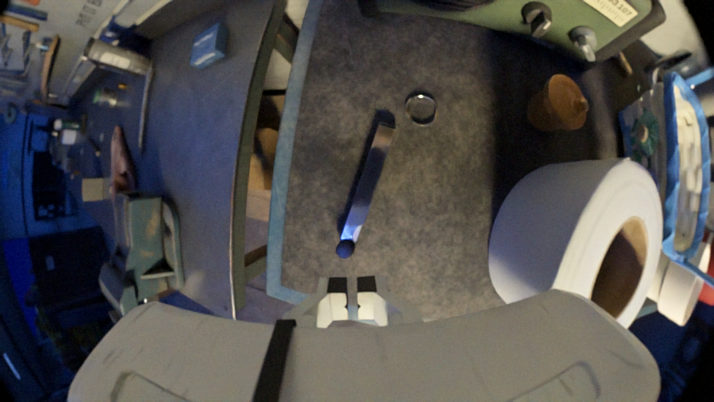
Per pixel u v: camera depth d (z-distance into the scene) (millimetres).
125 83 454
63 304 1002
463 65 172
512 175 171
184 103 376
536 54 148
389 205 199
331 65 201
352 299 214
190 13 347
